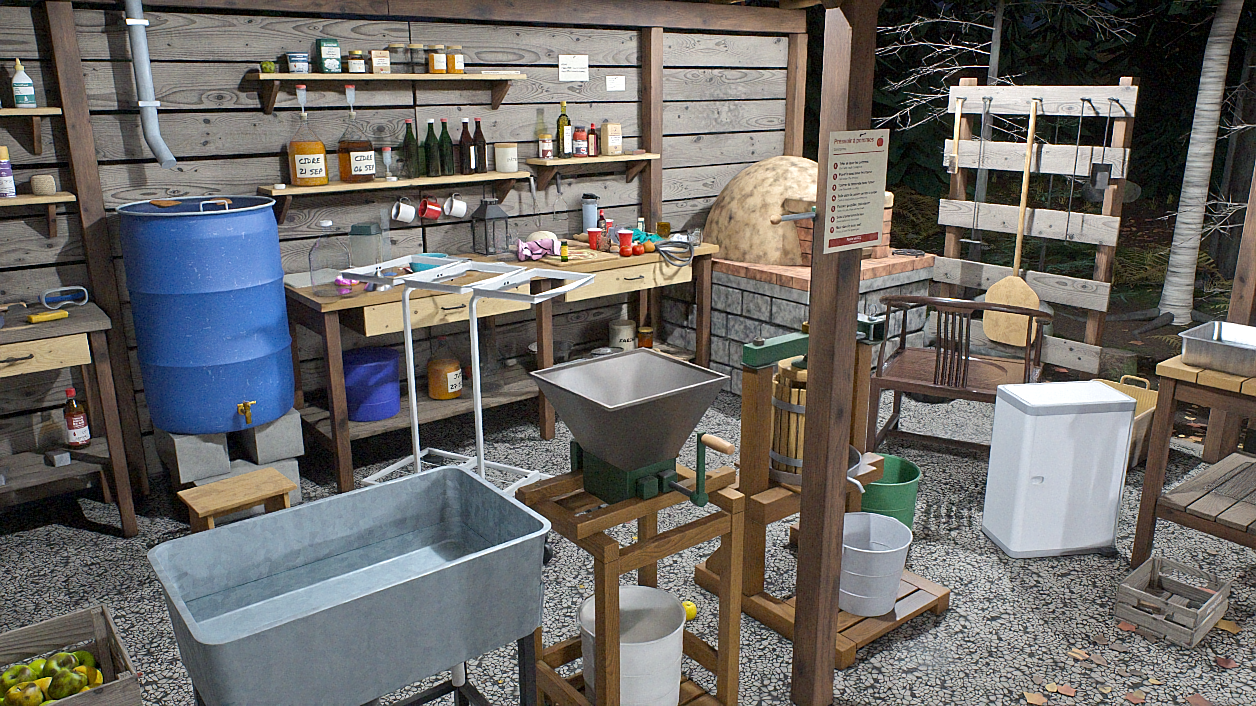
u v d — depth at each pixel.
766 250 5.047
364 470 4.256
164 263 3.431
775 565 3.403
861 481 3.187
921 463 4.310
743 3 7.359
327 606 1.735
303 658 1.744
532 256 4.549
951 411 4.990
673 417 2.281
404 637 1.878
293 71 3.961
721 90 5.640
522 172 4.687
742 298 5.088
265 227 3.627
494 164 4.793
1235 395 3.000
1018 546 3.423
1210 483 3.316
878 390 4.107
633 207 5.419
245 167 4.043
